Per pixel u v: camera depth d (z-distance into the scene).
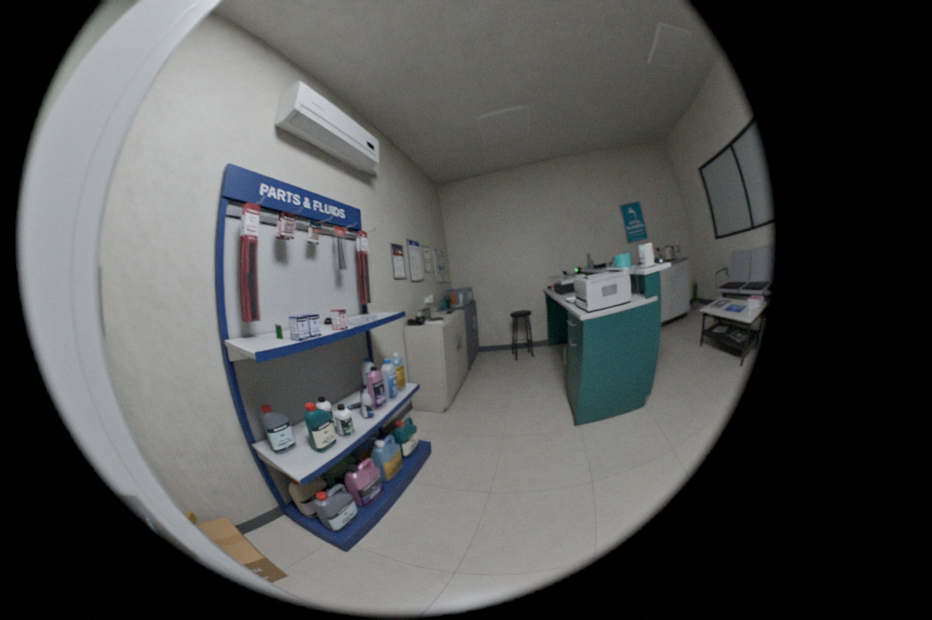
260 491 0.499
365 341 1.479
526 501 0.497
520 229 3.261
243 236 0.801
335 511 0.460
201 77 0.674
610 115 1.786
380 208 2.066
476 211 3.632
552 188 3.056
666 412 0.434
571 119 2.043
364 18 1.023
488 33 1.136
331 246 1.378
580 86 1.484
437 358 1.831
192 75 0.625
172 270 0.585
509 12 0.914
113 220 0.372
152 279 0.503
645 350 0.815
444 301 2.877
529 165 3.262
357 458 0.909
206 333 0.655
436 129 2.392
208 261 0.733
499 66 1.456
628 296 0.992
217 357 0.665
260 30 0.912
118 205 0.392
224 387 0.641
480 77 1.607
